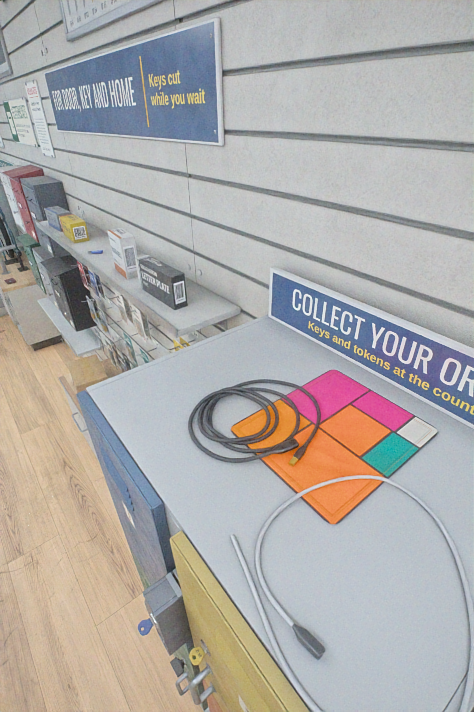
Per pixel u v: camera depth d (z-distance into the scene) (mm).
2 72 1966
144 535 573
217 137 777
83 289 2118
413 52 454
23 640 1467
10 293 2918
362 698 291
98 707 1294
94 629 1499
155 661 1407
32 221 2109
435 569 372
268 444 513
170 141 937
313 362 678
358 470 473
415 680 299
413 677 301
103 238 1484
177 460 497
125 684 1349
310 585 363
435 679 299
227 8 644
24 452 2295
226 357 697
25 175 1987
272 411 568
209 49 702
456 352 510
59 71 1328
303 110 599
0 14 1670
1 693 1326
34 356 3191
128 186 1229
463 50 414
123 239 1057
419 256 534
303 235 697
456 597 350
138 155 1097
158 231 1172
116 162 1240
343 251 638
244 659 330
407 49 458
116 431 543
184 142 890
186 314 926
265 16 589
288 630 332
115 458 517
